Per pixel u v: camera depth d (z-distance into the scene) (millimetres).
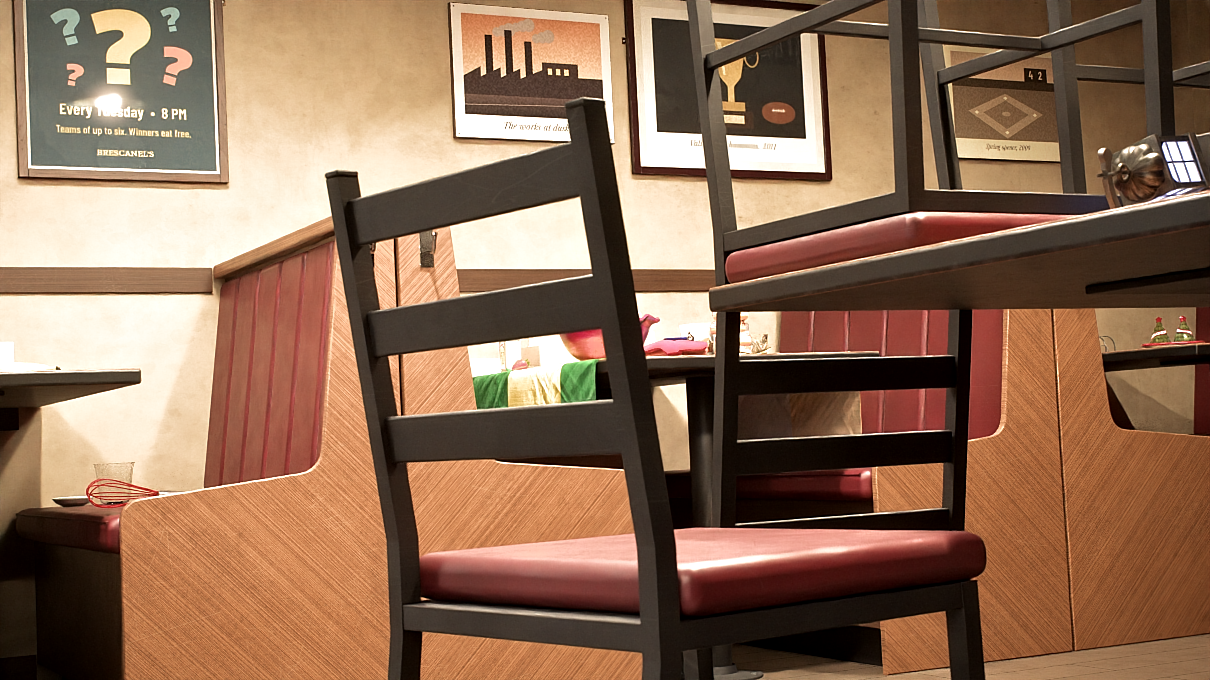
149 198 4403
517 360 4385
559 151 1373
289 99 4593
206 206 4469
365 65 4700
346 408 3422
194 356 4426
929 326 4573
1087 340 4332
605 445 1383
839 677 3982
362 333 1623
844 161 5417
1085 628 4260
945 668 4047
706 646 1374
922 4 2368
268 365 3966
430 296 3522
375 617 3418
